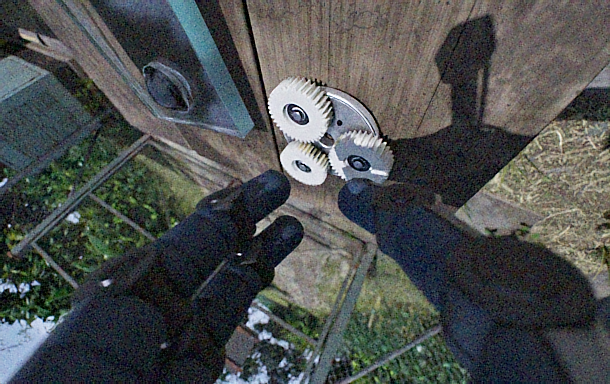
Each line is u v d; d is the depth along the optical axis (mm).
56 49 2298
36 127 2224
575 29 77
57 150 2461
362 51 125
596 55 79
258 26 143
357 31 118
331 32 125
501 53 95
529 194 977
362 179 86
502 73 100
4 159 2092
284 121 165
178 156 2777
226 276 71
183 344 52
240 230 72
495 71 101
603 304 1246
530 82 97
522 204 1035
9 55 2412
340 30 122
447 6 92
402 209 60
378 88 138
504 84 103
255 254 78
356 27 117
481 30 92
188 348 51
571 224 976
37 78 2107
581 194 851
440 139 144
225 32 159
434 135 144
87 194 2473
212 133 295
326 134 193
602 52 77
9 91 1995
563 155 783
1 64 2298
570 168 802
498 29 89
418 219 54
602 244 964
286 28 136
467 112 122
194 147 366
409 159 169
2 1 2035
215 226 63
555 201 935
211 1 144
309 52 141
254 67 173
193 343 52
